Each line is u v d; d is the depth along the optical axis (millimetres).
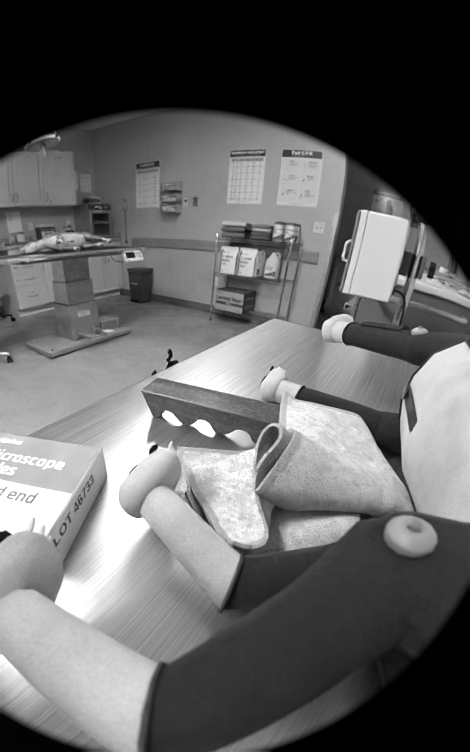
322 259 2860
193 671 60
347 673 59
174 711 53
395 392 350
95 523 185
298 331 540
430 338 214
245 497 188
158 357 2633
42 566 100
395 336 243
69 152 3329
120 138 3458
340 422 225
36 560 99
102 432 265
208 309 4041
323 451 161
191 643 131
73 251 2427
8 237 3593
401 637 61
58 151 3209
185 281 4056
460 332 821
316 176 2465
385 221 559
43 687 63
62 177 3471
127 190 3866
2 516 151
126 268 4613
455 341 196
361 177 3177
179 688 57
